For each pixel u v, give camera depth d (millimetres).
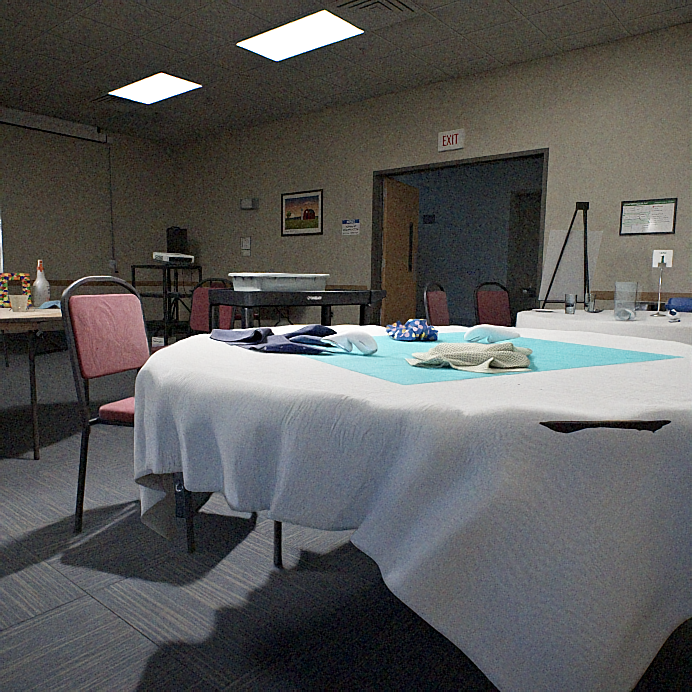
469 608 830
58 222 8555
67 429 3490
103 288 9180
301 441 849
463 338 1927
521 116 5987
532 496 803
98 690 1298
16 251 8147
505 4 4718
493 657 837
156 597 1677
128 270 9481
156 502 1417
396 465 825
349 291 3289
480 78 6240
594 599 816
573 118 5658
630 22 5009
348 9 4836
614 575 823
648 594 857
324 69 6241
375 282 7417
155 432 1081
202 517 2241
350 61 5993
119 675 1347
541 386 1064
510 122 6067
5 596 1670
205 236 9544
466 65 6063
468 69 6177
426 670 1380
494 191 11635
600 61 5458
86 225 8880
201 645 1461
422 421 800
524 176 11215
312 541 2050
